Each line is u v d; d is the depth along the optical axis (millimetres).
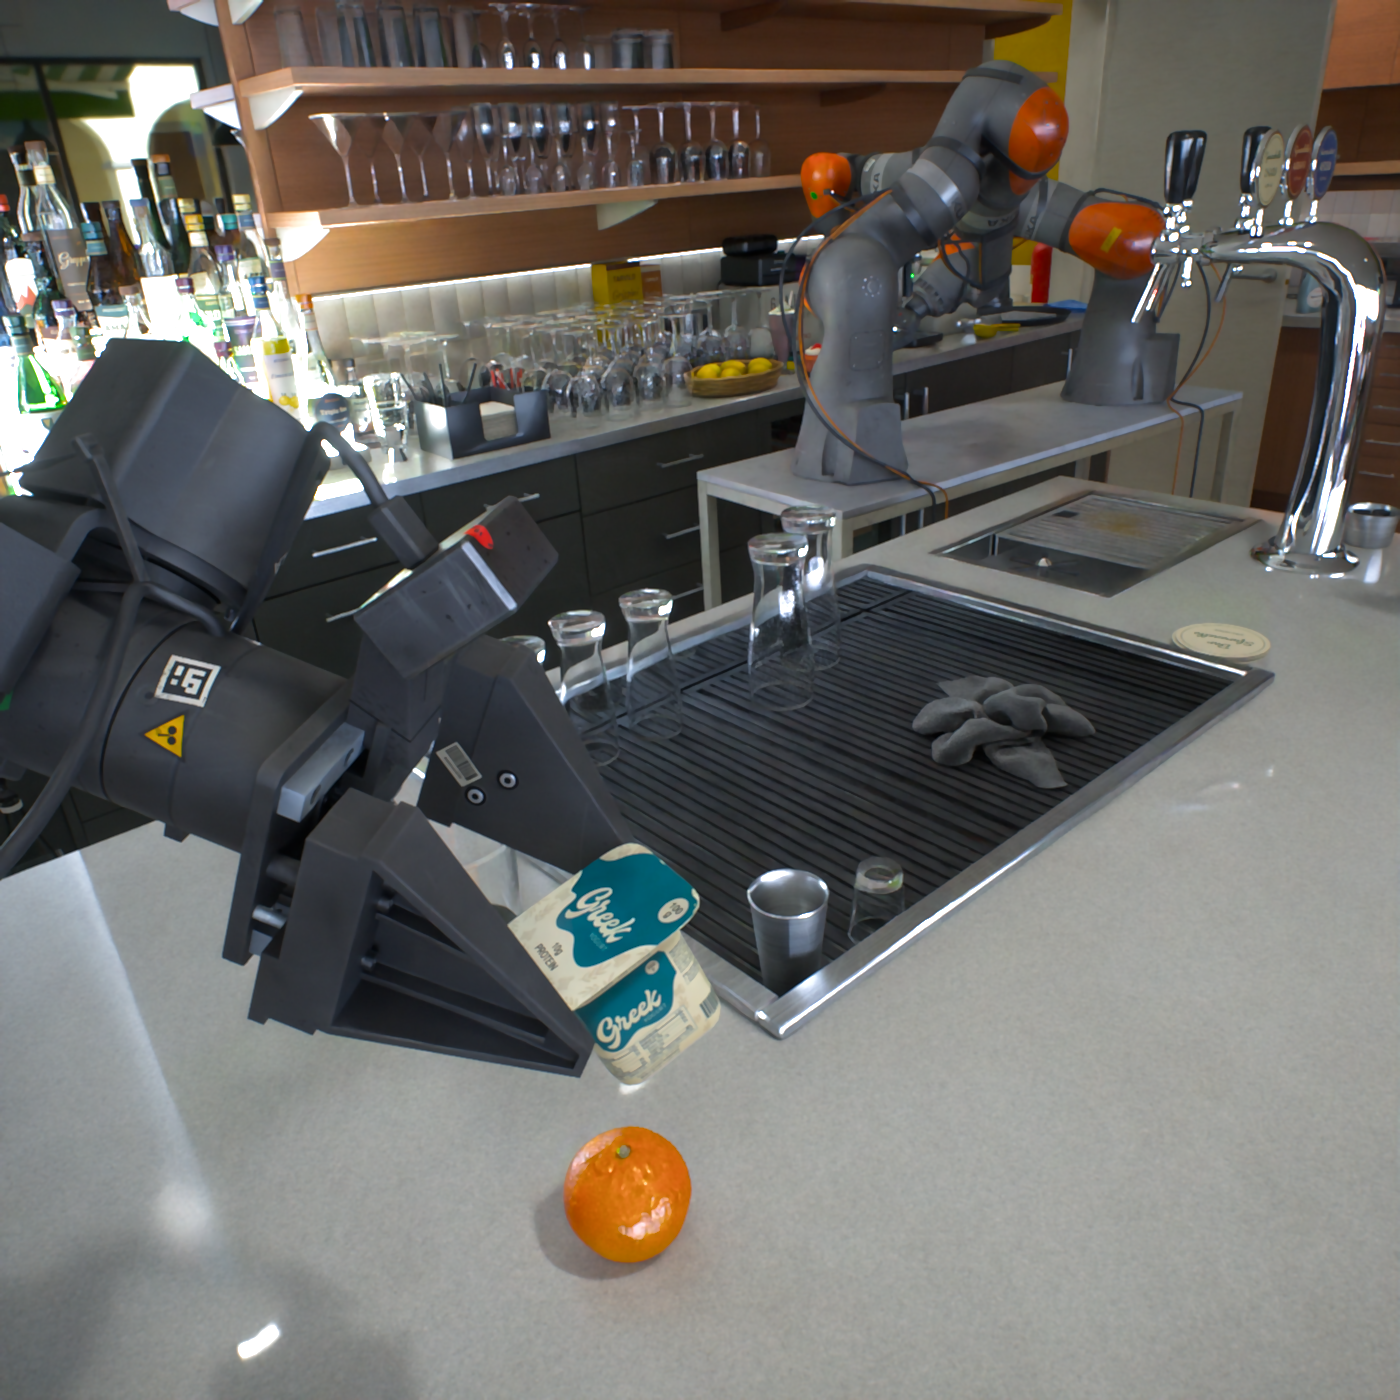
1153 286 1347
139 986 783
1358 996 704
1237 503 4361
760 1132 633
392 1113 662
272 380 2094
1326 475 1342
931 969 751
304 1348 530
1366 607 1271
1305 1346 503
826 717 1203
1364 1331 508
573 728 382
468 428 2222
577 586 2480
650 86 2661
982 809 1017
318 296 2467
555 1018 304
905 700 1229
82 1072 709
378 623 286
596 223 2896
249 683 316
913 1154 613
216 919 851
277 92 2154
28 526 311
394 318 2617
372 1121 657
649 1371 510
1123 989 722
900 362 2963
